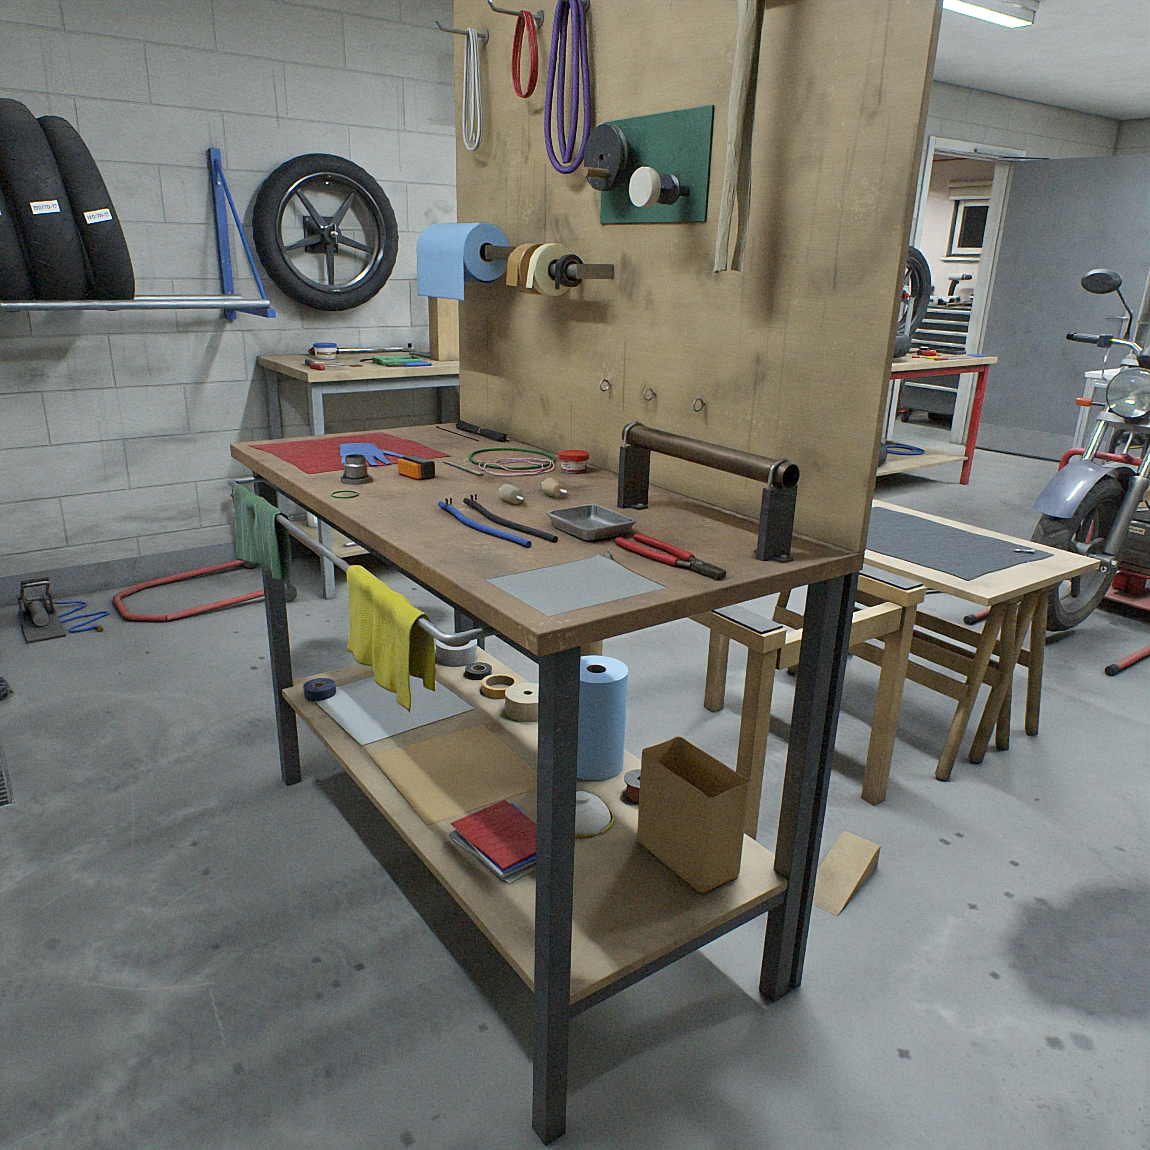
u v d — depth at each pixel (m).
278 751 2.518
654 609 1.187
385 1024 1.641
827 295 1.378
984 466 6.302
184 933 1.845
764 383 1.512
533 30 1.801
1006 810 2.335
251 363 3.721
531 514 1.577
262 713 2.719
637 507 1.620
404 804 1.811
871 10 1.237
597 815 1.741
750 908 1.575
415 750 2.007
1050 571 2.413
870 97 1.261
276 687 2.268
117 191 3.275
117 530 3.609
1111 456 3.387
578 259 1.766
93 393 3.419
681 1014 1.680
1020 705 2.894
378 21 3.621
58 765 2.422
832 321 1.379
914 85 1.205
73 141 2.699
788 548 1.390
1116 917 1.961
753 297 1.499
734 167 1.381
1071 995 1.748
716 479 1.646
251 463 1.957
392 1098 1.499
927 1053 1.611
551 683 1.157
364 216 3.814
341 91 3.617
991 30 4.360
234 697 2.811
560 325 1.958
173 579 3.716
